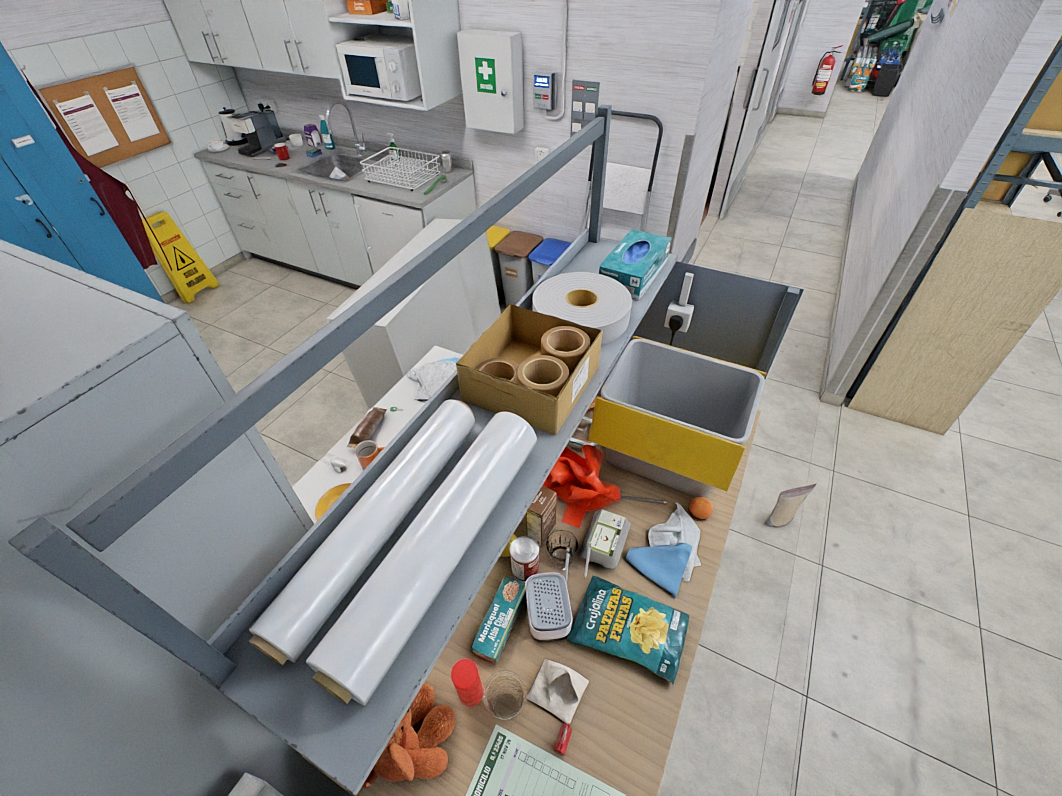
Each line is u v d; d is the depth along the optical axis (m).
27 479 0.521
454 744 1.090
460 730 1.108
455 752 1.079
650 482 1.559
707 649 2.053
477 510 0.816
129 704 0.719
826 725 1.855
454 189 3.303
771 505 2.523
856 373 2.810
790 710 1.892
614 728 1.102
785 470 2.672
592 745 1.081
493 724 1.114
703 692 1.943
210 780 0.927
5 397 0.513
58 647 0.604
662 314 1.671
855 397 2.918
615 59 2.606
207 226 4.060
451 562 0.770
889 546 2.349
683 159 2.757
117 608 0.535
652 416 1.326
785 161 5.684
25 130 2.585
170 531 0.689
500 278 3.722
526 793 1.026
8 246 0.748
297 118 3.880
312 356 0.675
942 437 2.800
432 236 3.021
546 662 1.180
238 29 3.192
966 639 2.052
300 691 0.703
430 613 0.775
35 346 0.572
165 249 3.754
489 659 1.193
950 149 2.159
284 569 0.800
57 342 0.576
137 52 3.300
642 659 1.160
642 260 1.359
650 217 3.057
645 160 2.857
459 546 0.783
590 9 2.517
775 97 6.415
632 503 1.507
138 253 3.302
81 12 3.007
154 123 3.499
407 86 2.837
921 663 1.993
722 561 2.320
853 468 2.669
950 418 2.737
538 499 1.329
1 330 0.596
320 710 0.686
